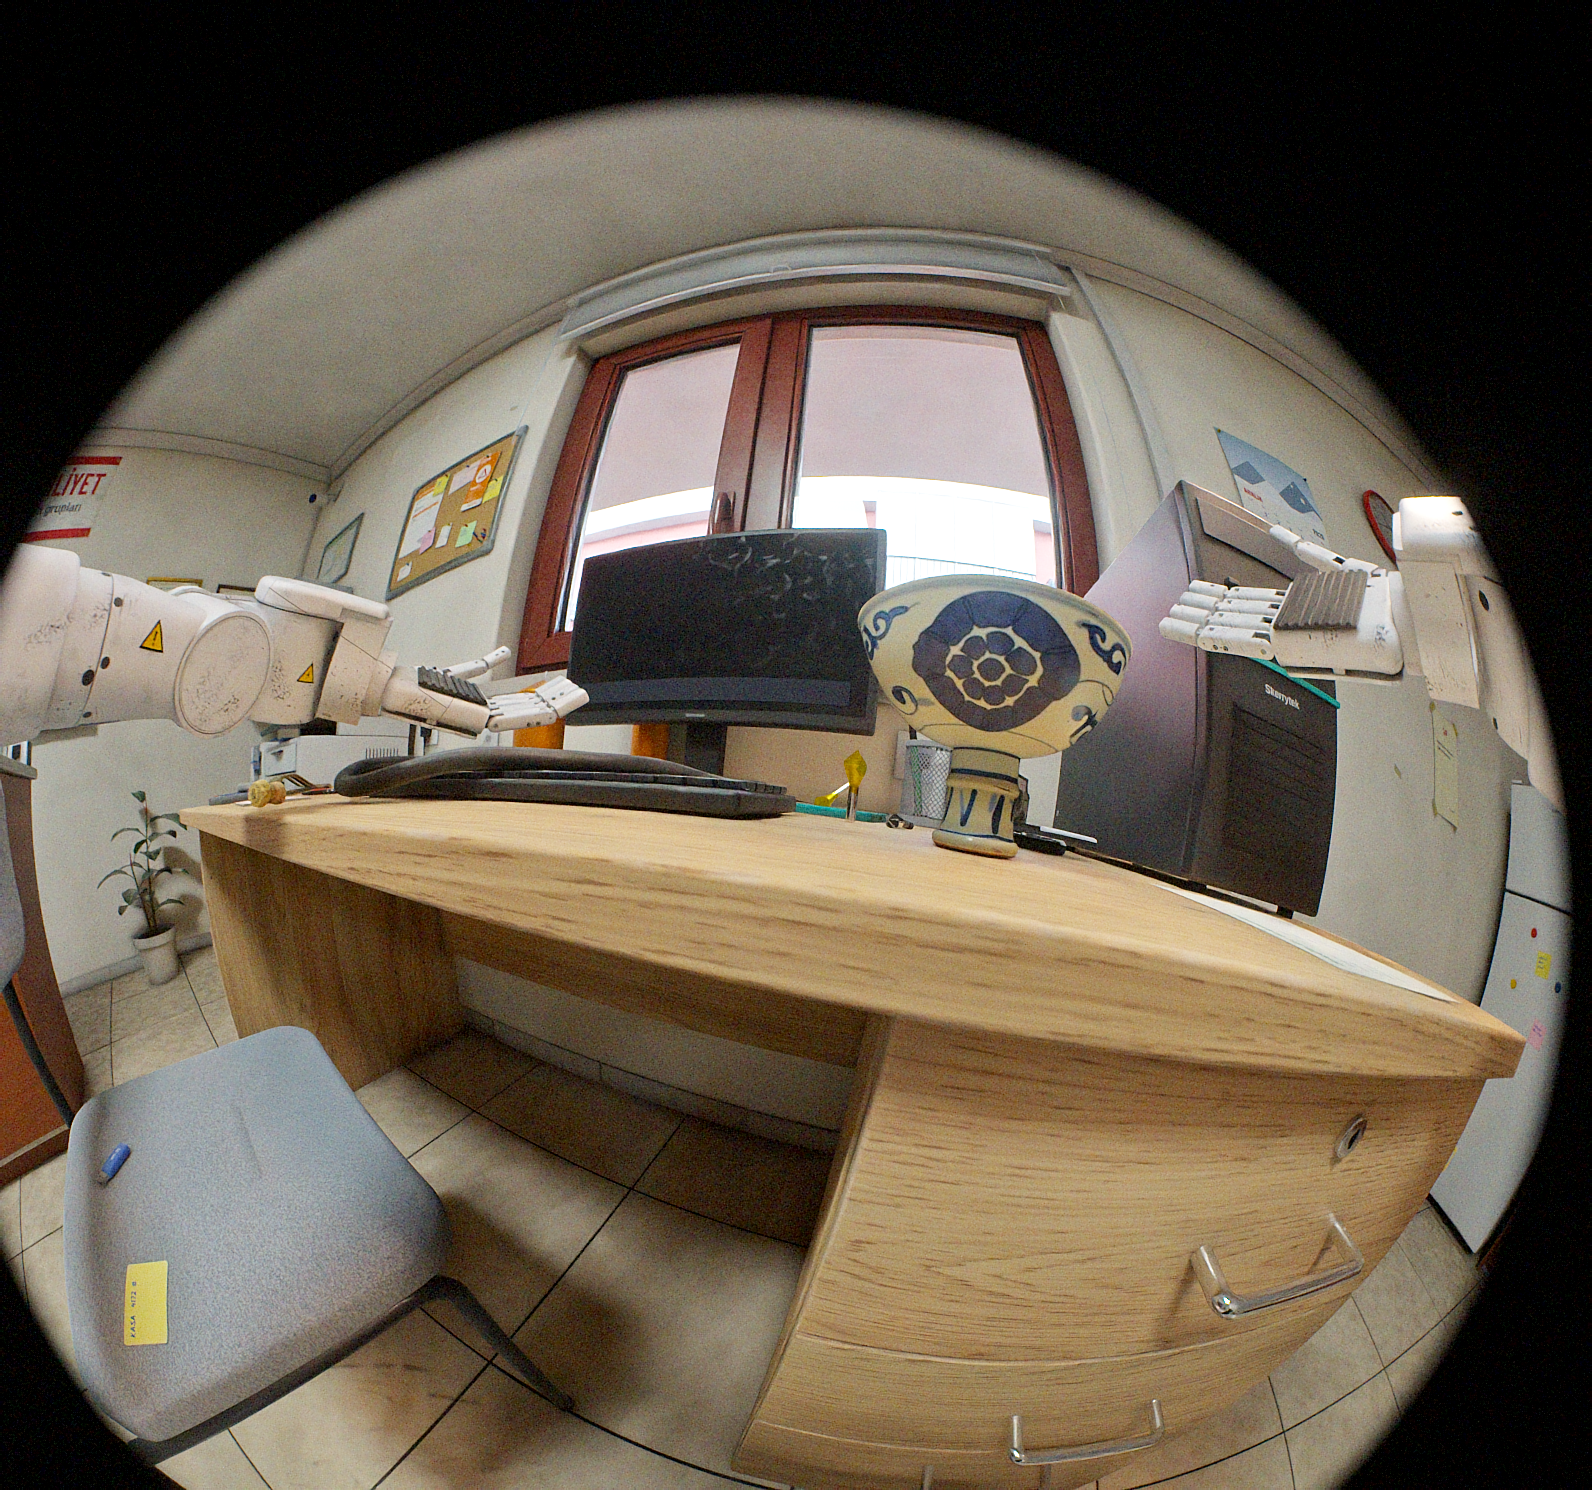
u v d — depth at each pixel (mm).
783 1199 828
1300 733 174
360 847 138
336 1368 264
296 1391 186
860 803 792
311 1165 241
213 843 479
